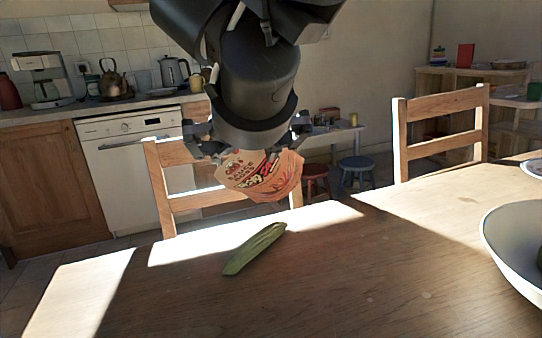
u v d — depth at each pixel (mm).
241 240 658
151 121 1877
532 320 418
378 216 695
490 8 2360
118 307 512
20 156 1747
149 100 1818
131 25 2198
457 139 1124
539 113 2172
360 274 530
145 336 453
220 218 2261
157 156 827
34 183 1810
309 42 208
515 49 2244
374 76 2903
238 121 248
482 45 2475
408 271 526
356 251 588
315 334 430
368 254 577
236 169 414
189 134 306
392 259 558
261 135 254
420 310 450
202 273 571
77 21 2099
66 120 1758
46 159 1790
